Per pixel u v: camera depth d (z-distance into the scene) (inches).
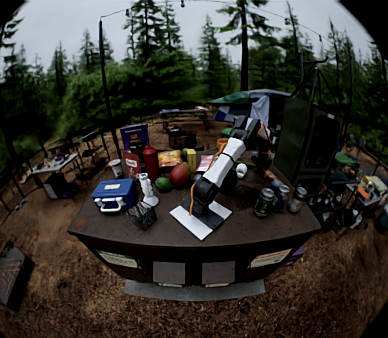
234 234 19.14
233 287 39.78
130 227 21.43
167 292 40.48
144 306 35.58
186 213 22.84
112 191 23.85
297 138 27.81
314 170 29.18
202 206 20.28
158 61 301.64
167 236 19.86
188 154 31.32
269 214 21.33
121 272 32.47
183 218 21.98
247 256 21.76
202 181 20.27
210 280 21.67
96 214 23.93
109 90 289.40
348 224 37.62
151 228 21.22
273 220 20.12
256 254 21.43
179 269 23.00
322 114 20.08
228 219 21.66
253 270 27.08
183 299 38.02
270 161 29.24
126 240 19.30
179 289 41.40
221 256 21.47
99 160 127.84
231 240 18.36
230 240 18.38
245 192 26.82
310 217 18.80
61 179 92.17
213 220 20.69
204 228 20.05
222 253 20.76
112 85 293.88
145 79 313.26
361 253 25.67
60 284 35.99
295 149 29.16
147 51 299.25
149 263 25.02
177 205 25.29
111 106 311.79
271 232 18.29
